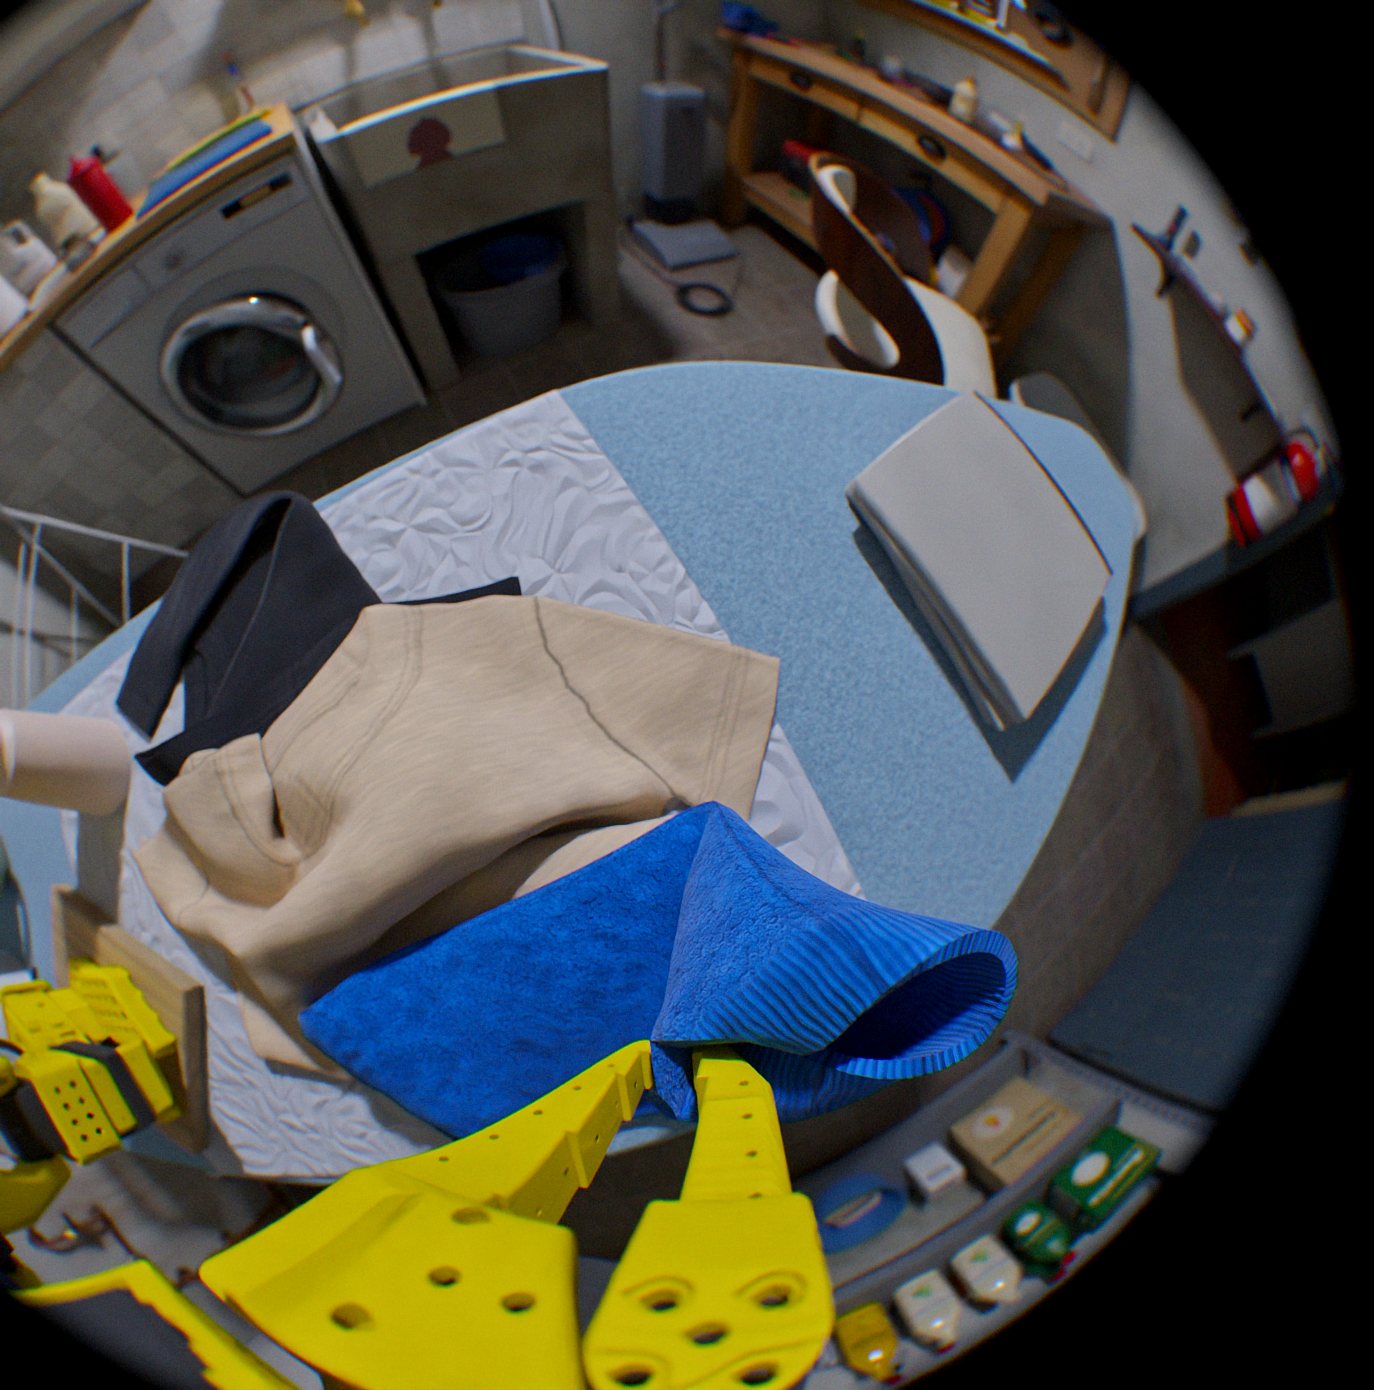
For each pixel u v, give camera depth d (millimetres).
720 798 192
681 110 881
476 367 1374
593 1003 147
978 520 183
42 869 230
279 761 192
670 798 198
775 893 91
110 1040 176
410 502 247
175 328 717
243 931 155
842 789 188
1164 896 601
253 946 146
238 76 499
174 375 821
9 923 224
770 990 70
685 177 1146
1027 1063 576
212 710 226
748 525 222
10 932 222
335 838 177
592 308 1279
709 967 86
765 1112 53
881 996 56
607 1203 760
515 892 171
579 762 189
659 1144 803
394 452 1330
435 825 156
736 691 200
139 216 495
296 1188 658
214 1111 177
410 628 215
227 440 1139
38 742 175
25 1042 113
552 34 642
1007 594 173
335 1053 138
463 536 238
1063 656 162
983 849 168
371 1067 139
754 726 197
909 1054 62
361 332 1041
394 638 210
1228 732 638
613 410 247
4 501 811
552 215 1119
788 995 67
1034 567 174
